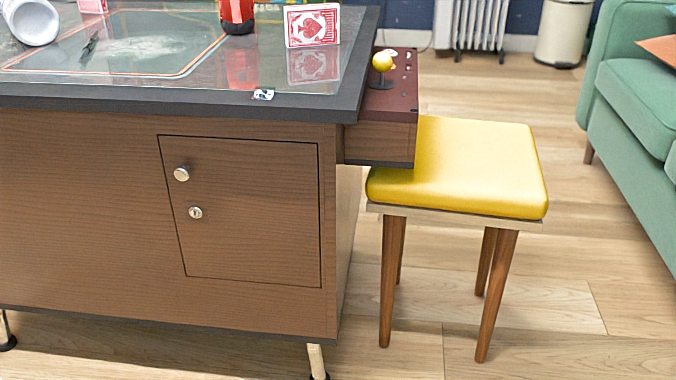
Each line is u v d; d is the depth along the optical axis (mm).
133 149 770
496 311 1017
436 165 919
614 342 1150
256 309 919
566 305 1251
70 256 908
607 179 1760
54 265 926
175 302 936
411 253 1422
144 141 760
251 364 1104
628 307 1242
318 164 755
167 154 767
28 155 801
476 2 2826
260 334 953
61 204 846
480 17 2647
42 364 1095
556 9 2607
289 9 836
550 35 2681
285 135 726
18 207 862
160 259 883
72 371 1081
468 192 854
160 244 865
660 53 1391
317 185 764
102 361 1105
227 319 942
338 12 860
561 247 1443
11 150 800
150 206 824
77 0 1098
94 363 1100
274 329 941
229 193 791
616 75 1451
